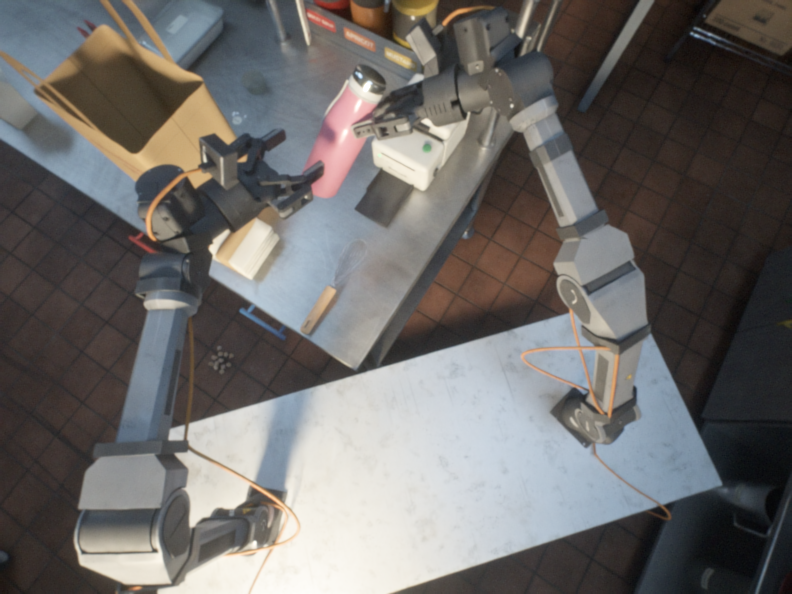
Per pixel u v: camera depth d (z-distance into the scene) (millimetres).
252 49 1081
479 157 975
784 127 1972
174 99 843
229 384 1689
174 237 472
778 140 1953
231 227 542
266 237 870
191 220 483
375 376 825
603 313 496
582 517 746
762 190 1881
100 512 379
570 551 1494
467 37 492
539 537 739
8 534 1551
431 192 952
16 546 1539
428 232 924
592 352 829
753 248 1804
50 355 1740
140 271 459
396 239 920
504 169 1942
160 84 813
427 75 543
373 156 937
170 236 470
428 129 863
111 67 772
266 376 1695
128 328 1765
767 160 1924
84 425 1657
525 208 1882
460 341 1718
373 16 954
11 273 1849
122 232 1894
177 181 444
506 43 474
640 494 754
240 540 578
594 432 660
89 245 1879
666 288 1762
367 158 981
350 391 818
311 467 780
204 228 510
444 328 1735
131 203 961
